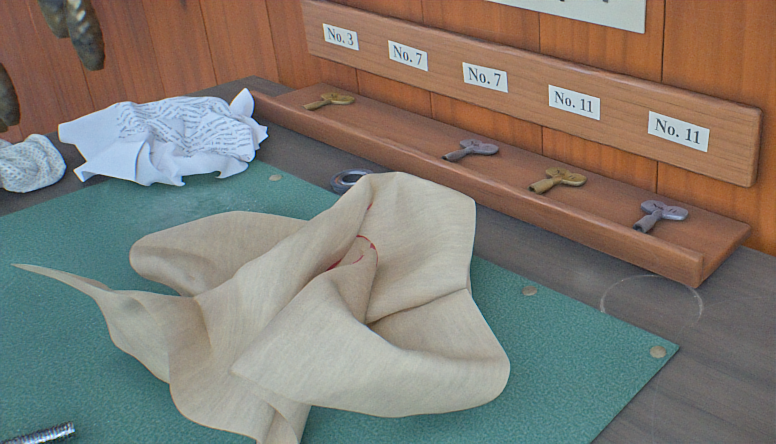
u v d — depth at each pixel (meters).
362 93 0.779
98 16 1.062
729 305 0.489
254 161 0.651
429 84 0.691
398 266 0.471
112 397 0.398
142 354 0.370
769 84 0.516
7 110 1.176
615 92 0.574
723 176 0.545
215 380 0.365
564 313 0.472
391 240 0.488
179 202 0.584
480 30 0.653
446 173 0.606
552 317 0.468
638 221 0.540
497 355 0.393
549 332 0.455
